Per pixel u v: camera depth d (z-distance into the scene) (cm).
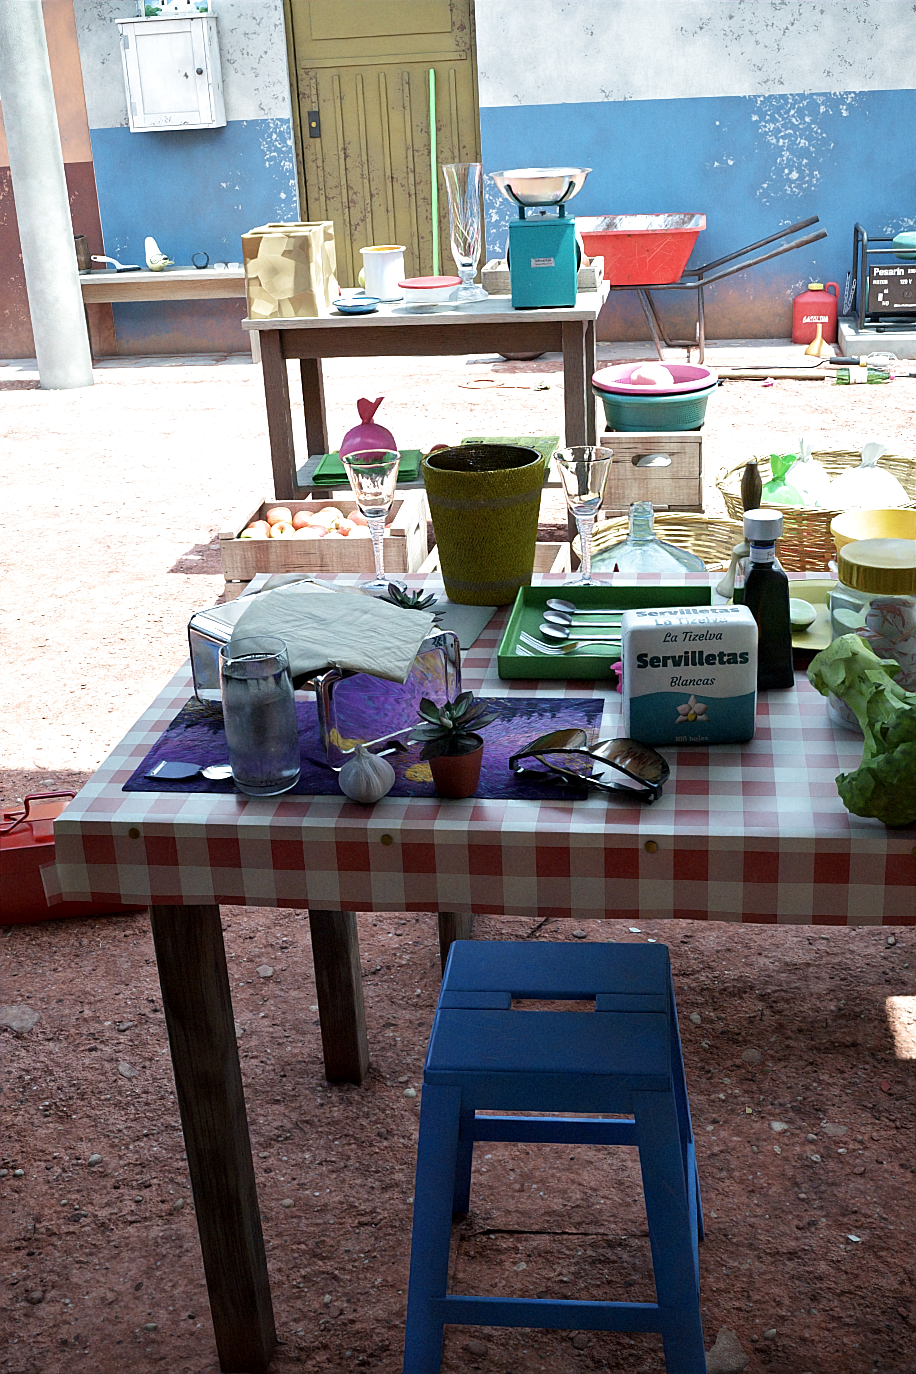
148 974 255.0
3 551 481.6
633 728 149.6
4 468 580.8
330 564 396.2
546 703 161.7
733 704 148.4
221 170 743.2
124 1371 177.3
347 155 738.8
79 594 438.2
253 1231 169.8
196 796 146.2
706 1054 227.1
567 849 136.7
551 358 717.2
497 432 587.2
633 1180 202.6
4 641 406.3
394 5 709.0
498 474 181.1
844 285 721.2
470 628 182.5
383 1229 196.7
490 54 704.8
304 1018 241.0
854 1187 198.9
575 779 143.6
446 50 713.8
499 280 432.1
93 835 143.5
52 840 267.8
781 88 692.0
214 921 155.7
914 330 685.3
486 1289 186.3
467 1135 191.3
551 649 174.4
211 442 599.5
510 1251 191.9
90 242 766.3
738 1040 229.8
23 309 784.8
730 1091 218.2
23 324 787.9
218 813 142.6
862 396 616.0
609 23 692.2
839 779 131.6
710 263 707.7
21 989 252.8
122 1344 181.2
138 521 504.1
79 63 733.4
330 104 730.8
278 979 251.5
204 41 704.9
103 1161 212.1
